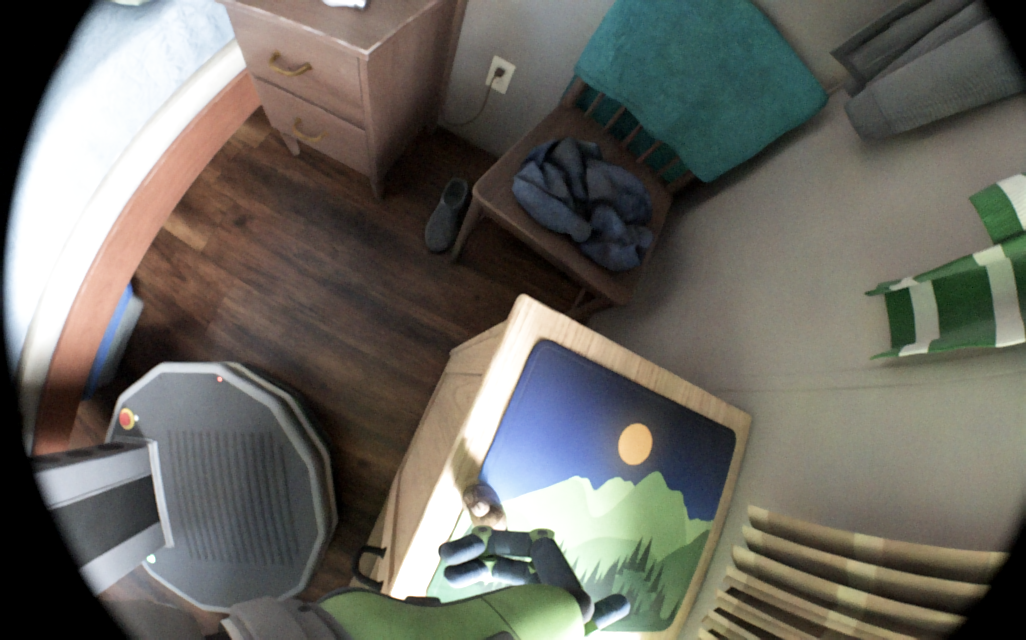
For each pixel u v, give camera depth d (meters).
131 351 0.609
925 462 0.194
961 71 0.173
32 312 0.232
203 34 0.424
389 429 0.878
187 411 0.492
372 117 0.619
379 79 0.549
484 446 0.291
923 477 0.189
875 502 0.223
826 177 0.478
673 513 0.343
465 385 0.501
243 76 0.609
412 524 0.365
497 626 0.084
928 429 0.206
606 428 0.336
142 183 0.469
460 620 0.082
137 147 0.423
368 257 0.960
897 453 0.228
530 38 0.723
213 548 0.437
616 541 0.311
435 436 0.529
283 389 0.713
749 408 0.448
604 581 0.296
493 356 0.316
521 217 0.659
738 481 0.399
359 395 0.869
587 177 0.670
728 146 0.643
